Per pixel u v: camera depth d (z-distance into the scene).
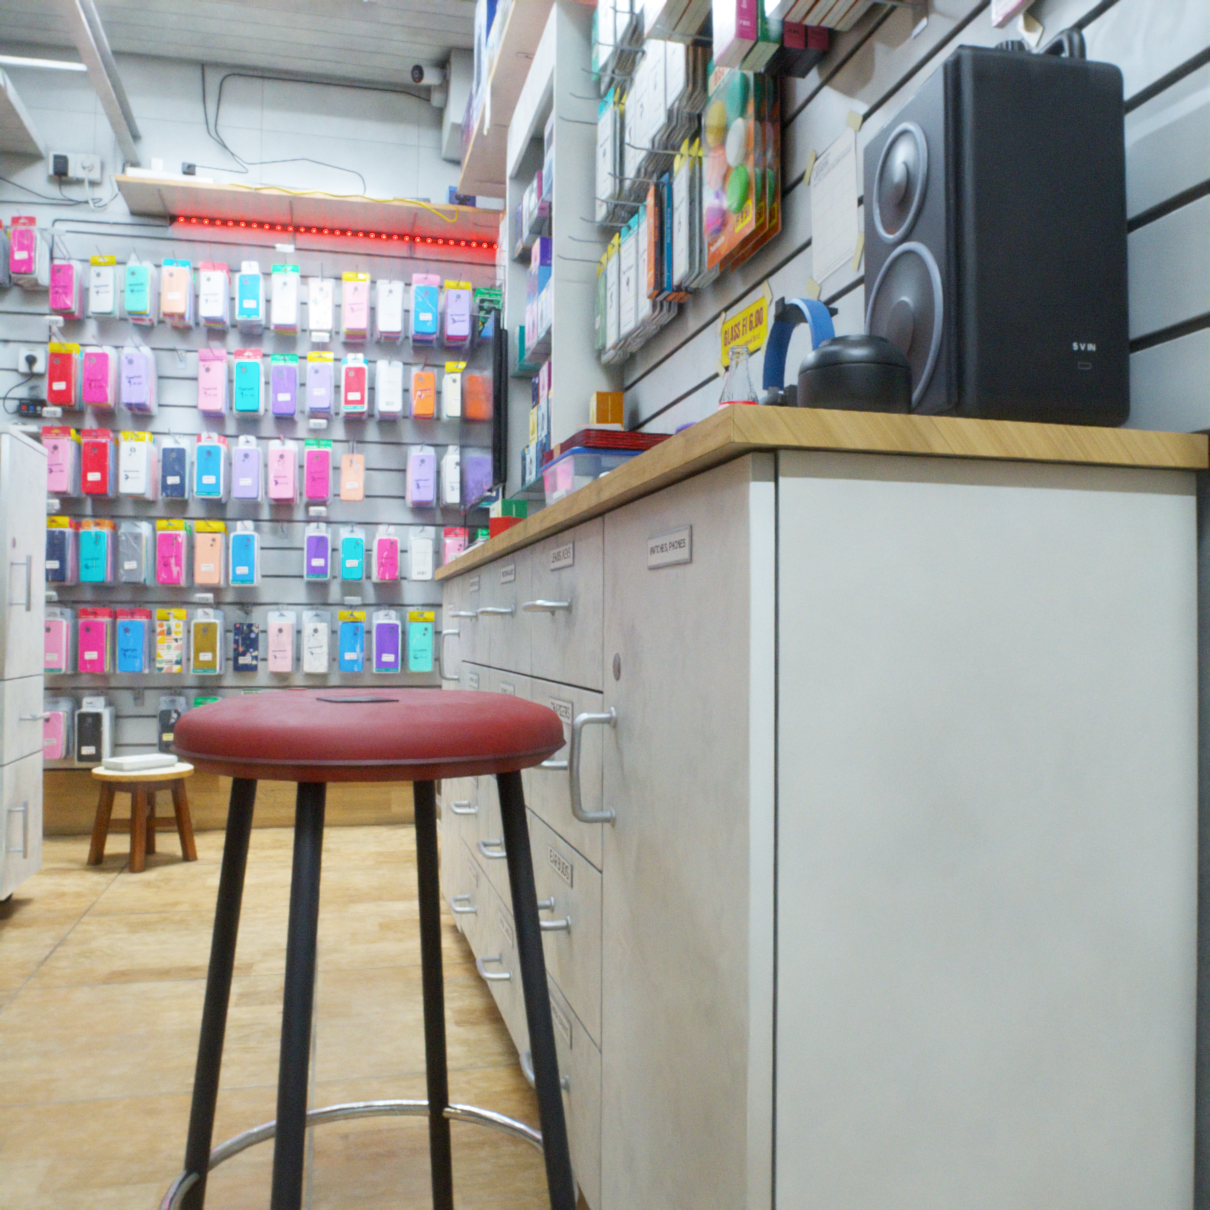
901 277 0.861
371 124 4.038
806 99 1.493
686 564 0.846
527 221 2.850
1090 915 0.775
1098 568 0.782
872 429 0.727
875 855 0.734
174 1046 1.831
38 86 3.754
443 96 3.896
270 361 3.920
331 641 3.954
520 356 2.949
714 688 0.782
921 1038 0.740
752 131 1.541
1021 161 0.791
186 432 3.844
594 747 1.131
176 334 3.842
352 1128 1.536
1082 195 0.799
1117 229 0.804
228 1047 1.831
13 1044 1.824
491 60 3.025
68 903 2.782
